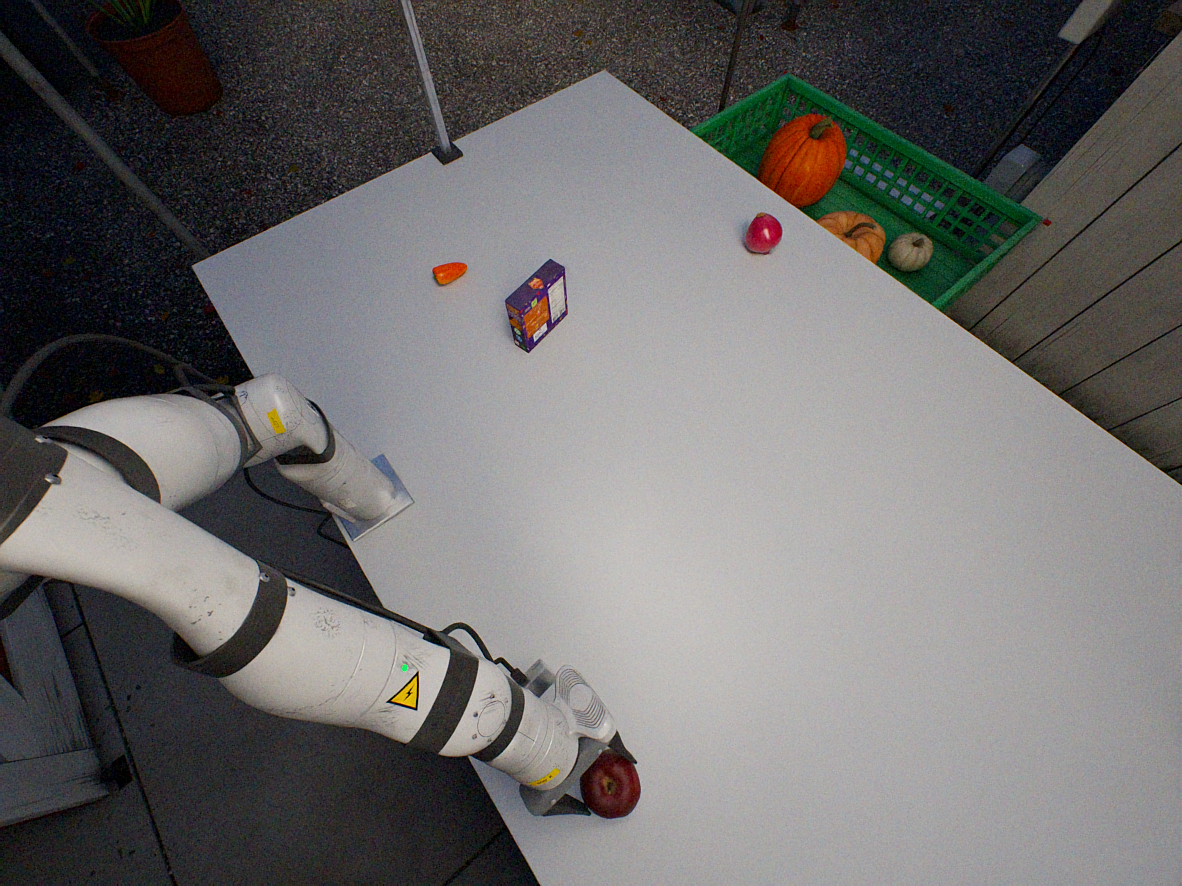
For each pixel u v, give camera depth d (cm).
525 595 76.1
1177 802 63.5
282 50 280.7
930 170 151.3
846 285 100.9
